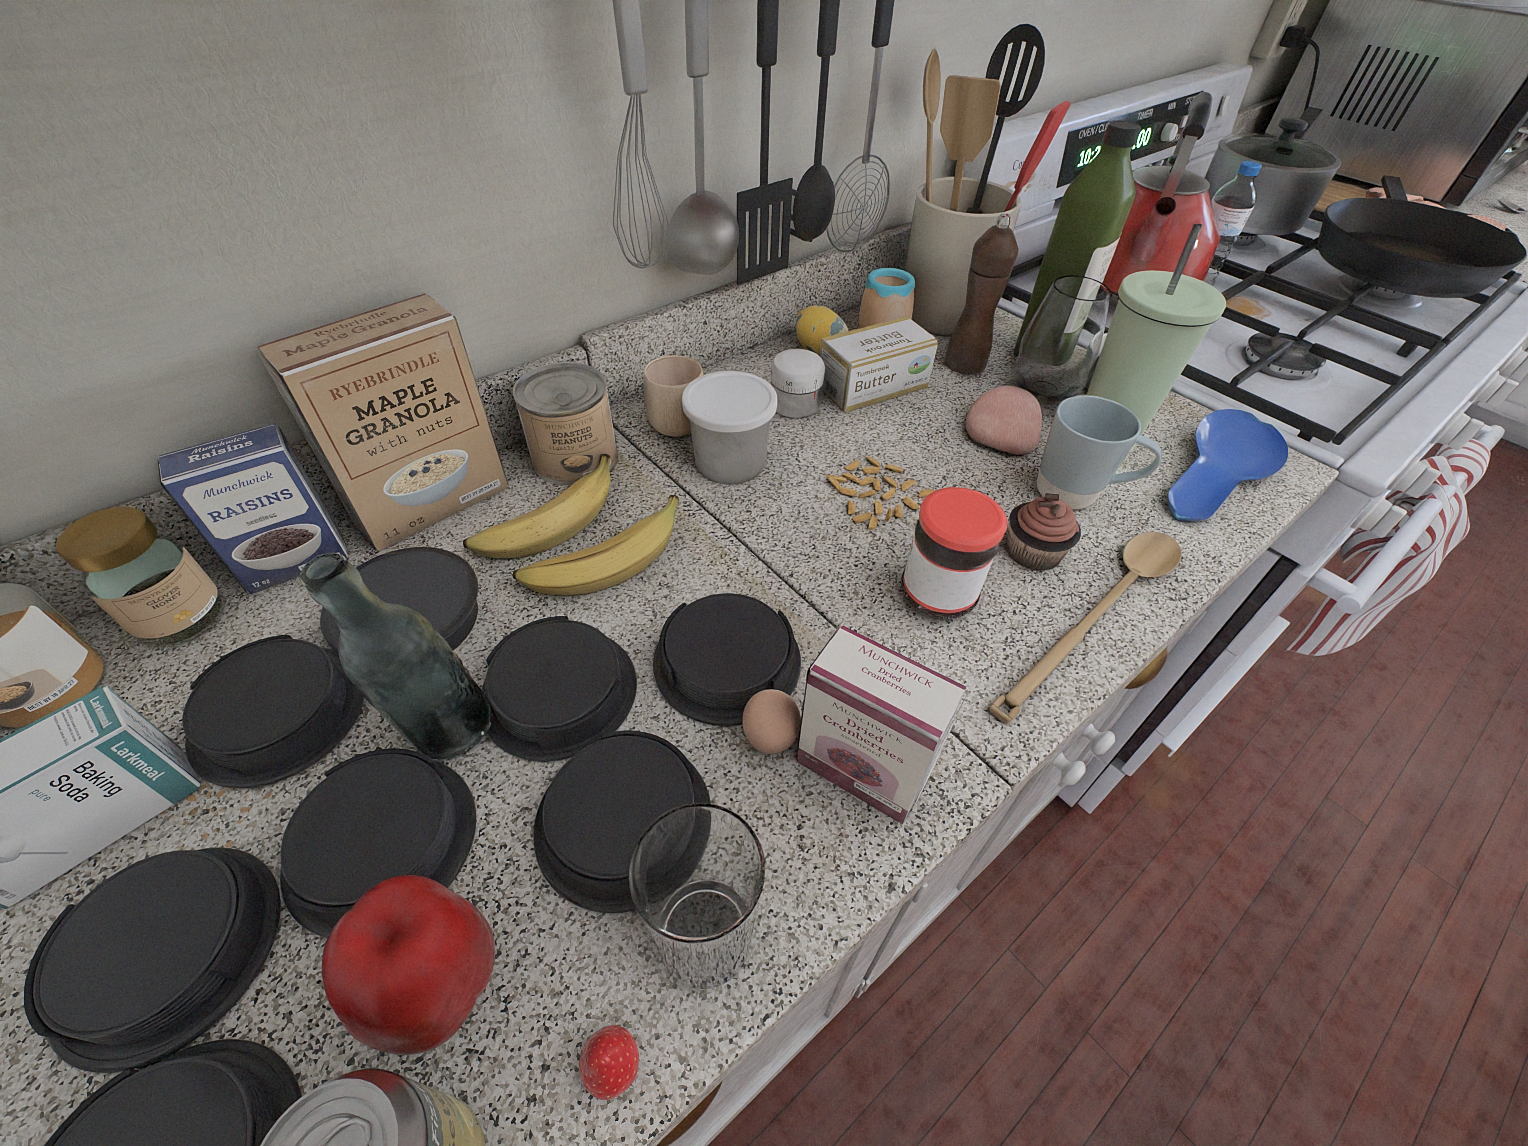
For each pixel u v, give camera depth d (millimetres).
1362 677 1710
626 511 708
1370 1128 1115
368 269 600
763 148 725
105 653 576
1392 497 1112
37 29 414
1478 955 1292
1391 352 989
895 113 872
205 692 517
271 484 570
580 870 438
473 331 691
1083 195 769
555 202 668
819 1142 1086
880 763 457
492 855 473
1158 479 764
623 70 579
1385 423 855
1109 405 698
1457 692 1688
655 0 620
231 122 491
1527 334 1008
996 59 849
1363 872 1389
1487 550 2027
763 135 716
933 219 864
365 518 632
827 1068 1150
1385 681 1704
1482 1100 1143
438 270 637
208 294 540
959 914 1317
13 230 455
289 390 535
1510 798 1505
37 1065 389
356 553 659
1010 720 546
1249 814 1465
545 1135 375
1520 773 1546
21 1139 368
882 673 436
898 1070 1150
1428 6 1229
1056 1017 1207
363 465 603
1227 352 972
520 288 696
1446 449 1127
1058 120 789
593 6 592
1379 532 859
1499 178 1412
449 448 652
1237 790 1501
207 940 406
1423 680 1709
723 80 704
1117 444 650
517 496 719
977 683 578
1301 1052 1182
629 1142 374
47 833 434
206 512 556
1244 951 1286
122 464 569
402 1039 352
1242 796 1492
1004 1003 1219
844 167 870
